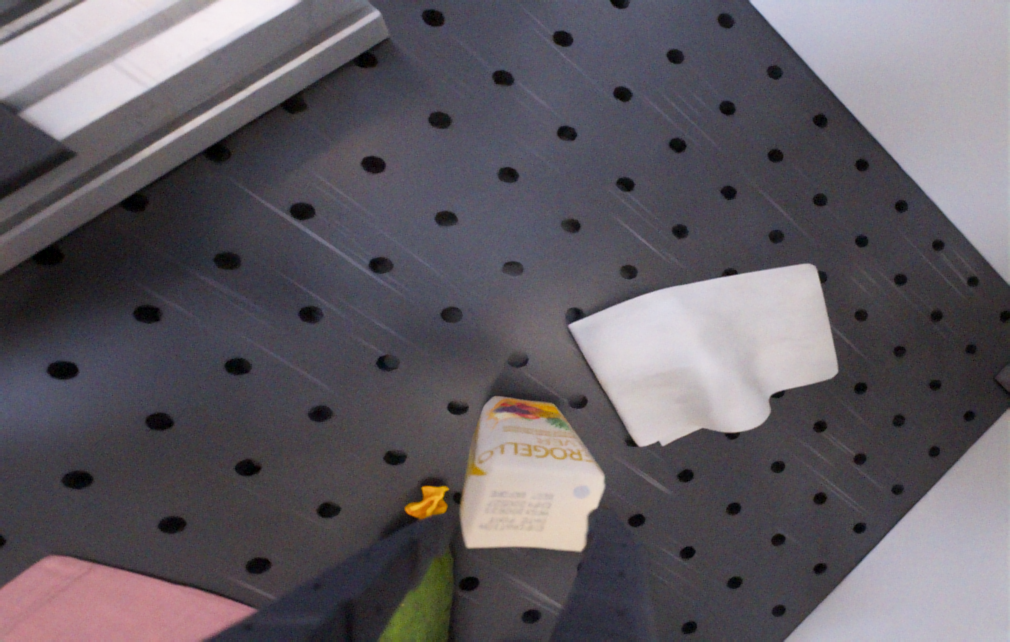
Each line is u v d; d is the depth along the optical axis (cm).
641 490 22.5
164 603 17.5
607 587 5.9
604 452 21.9
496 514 10.5
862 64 21.5
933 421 27.1
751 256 23.3
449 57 19.0
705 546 23.7
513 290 20.3
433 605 16.7
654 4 21.1
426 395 19.7
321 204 18.2
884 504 26.6
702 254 22.6
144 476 17.3
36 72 12.7
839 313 24.9
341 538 19.2
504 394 20.5
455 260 19.6
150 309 17.6
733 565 24.2
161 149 15.6
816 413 24.9
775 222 23.5
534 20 19.8
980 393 27.9
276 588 18.7
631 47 21.0
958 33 17.9
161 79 13.4
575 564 21.9
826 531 25.6
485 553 20.8
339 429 18.9
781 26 22.3
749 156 22.9
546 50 20.0
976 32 17.5
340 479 19.0
